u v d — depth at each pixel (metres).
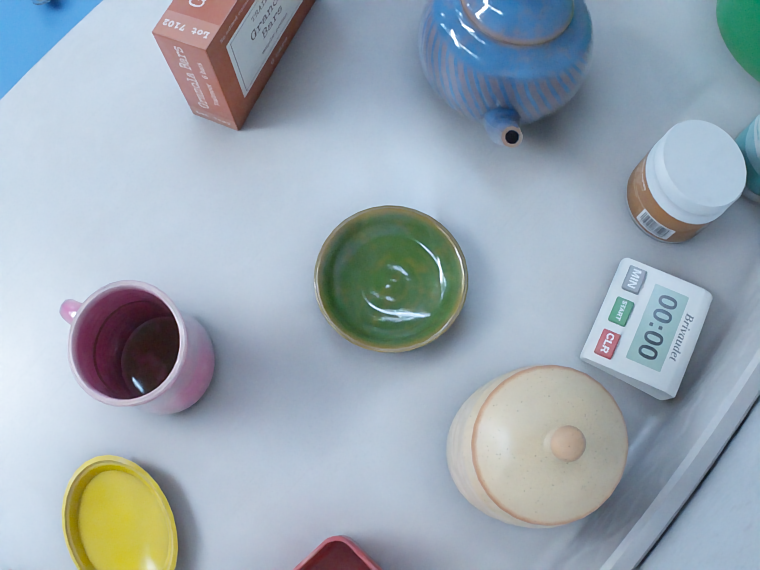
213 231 0.546
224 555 0.491
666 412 0.506
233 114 0.537
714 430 0.408
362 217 0.526
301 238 0.544
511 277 0.535
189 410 0.515
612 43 0.582
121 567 0.482
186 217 0.549
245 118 0.564
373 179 0.554
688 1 0.594
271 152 0.560
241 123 0.561
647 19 0.589
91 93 0.576
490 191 0.551
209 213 0.549
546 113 0.523
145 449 0.509
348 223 0.524
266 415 0.514
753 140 0.498
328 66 0.578
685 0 0.595
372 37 0.584
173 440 0.510
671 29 0.587
